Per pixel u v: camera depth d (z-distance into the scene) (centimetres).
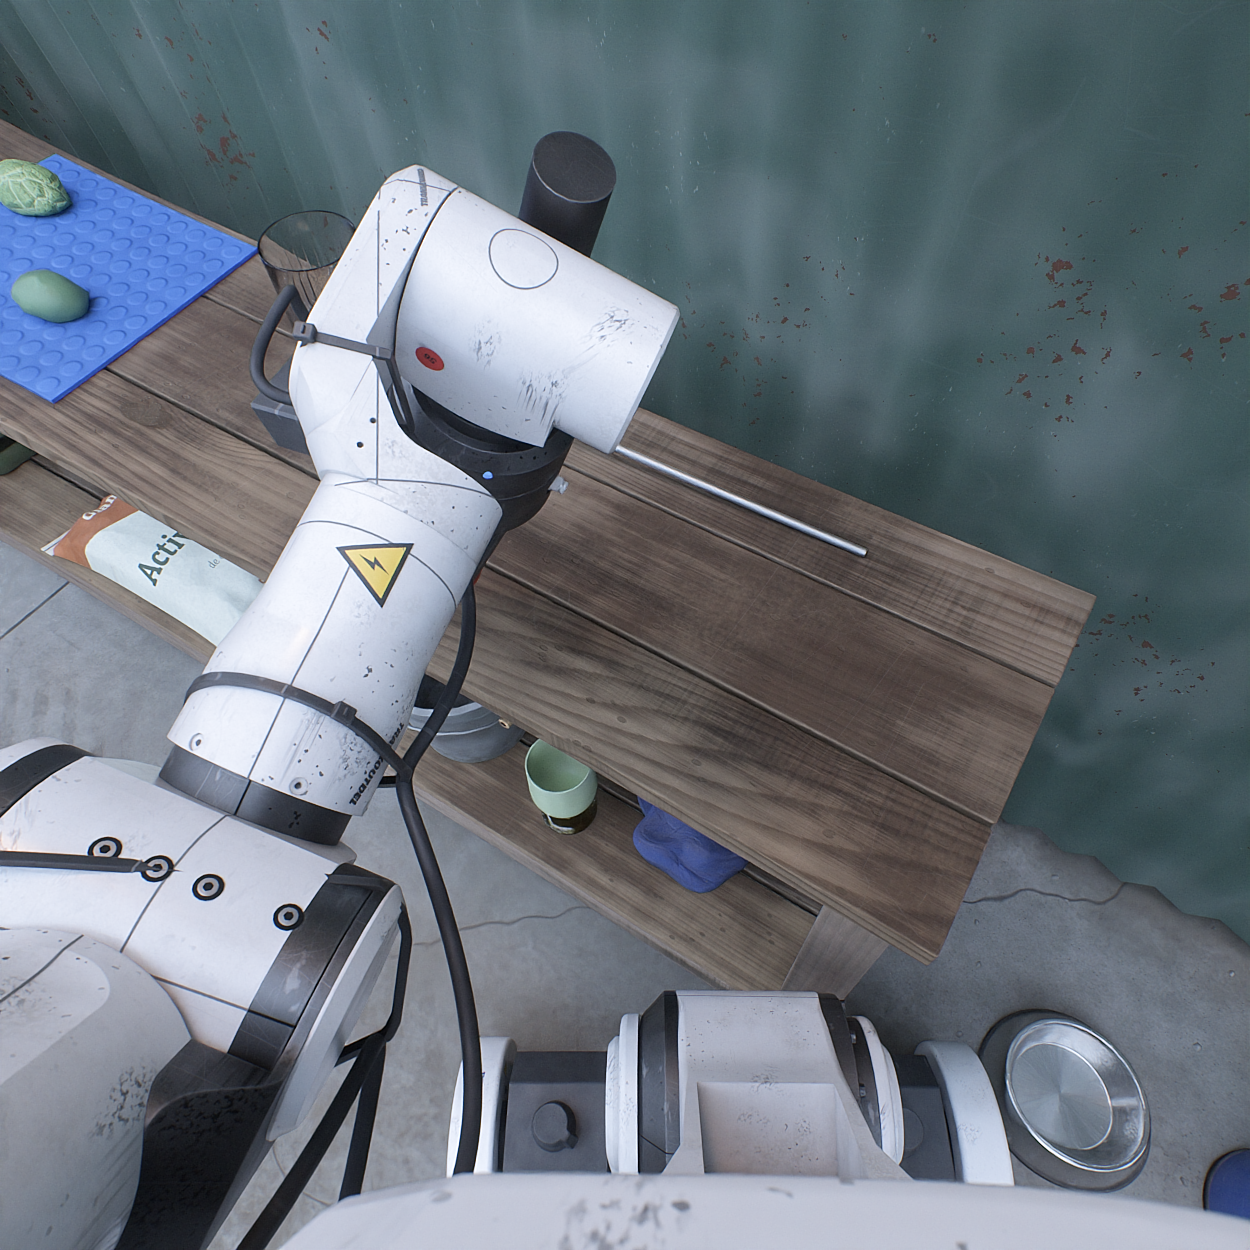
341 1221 8.0
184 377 83.6
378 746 31.3
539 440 38.3
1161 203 62.1
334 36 91.0
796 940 105.6
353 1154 28.9
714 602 68.5
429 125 90.4
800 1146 55.3
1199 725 94.0
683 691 64.5
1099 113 59.7
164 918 25.4
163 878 26.0
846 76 66.7
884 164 68.5
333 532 31.6
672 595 68.9
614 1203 7.3
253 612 31.7
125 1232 22.2
